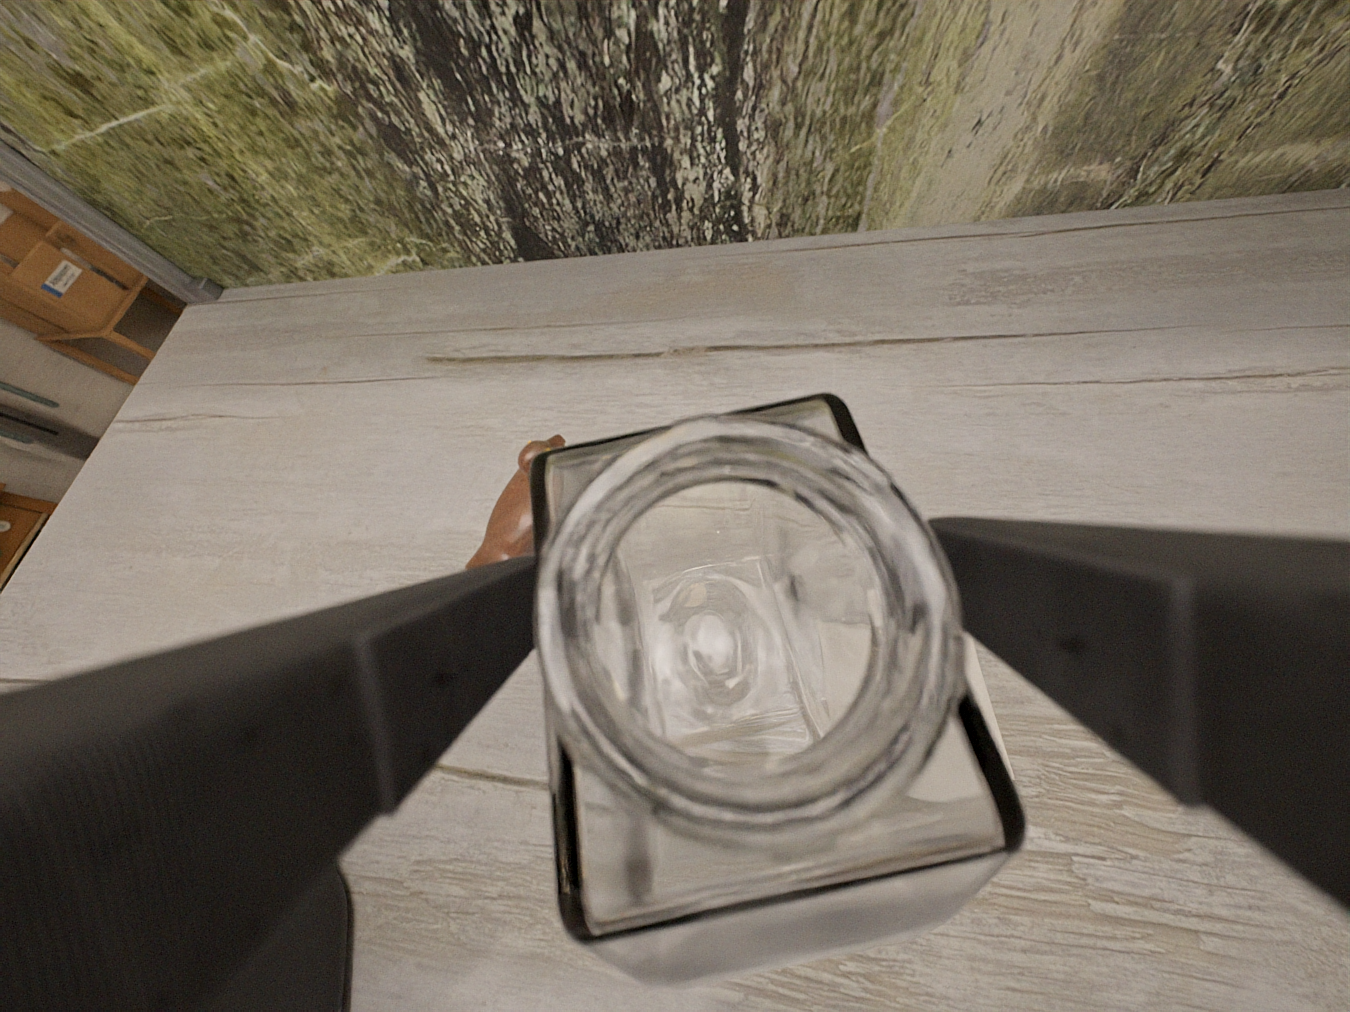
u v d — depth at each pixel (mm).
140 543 537
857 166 505
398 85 452
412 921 347
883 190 530
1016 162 494
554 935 331
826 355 509
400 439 546
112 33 423
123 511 561
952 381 473
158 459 590
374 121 484
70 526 564
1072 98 437
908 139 477
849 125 468
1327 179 496
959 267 534
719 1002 304
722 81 437
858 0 380
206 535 528
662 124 474
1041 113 450
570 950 326
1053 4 377
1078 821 316
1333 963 273
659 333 558
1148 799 316
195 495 556
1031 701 349
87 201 590
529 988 321
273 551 505
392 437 549
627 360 547
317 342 642
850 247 572
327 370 615
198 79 455
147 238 641
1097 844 310
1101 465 416
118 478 586
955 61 415
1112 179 506
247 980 267
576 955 325
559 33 409
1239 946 282
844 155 495
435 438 539
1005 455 432
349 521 508
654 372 534
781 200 547
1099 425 431
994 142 476
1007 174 506
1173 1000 276
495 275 647
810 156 498
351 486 527
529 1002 318
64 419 1507
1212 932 286
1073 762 330
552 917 336
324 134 499
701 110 461
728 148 494
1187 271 488
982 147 481
